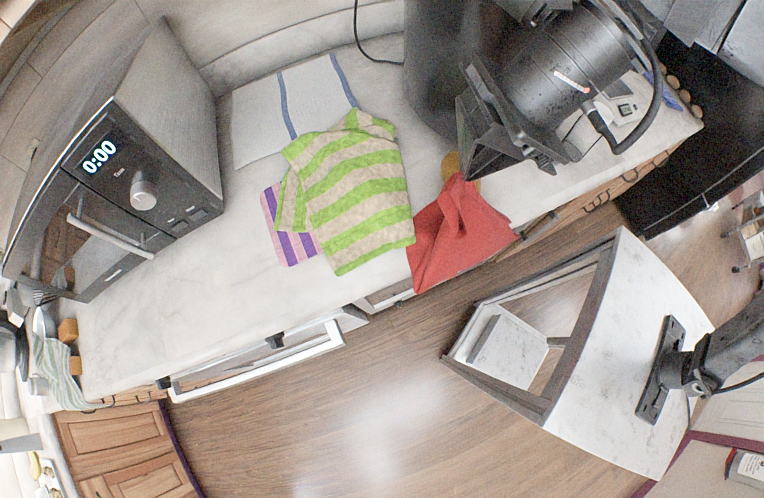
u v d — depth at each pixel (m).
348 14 0.479
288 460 1.052
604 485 0.850
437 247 0.343
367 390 1.156
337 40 0.540
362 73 0.519
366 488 1.001
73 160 0.153
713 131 0.472
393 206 0.367
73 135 0.152
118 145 0.191
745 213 0.934
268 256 0.398
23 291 0.244
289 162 0.414
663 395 0.243
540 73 0.131
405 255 0.389
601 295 0.321
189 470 0.994
